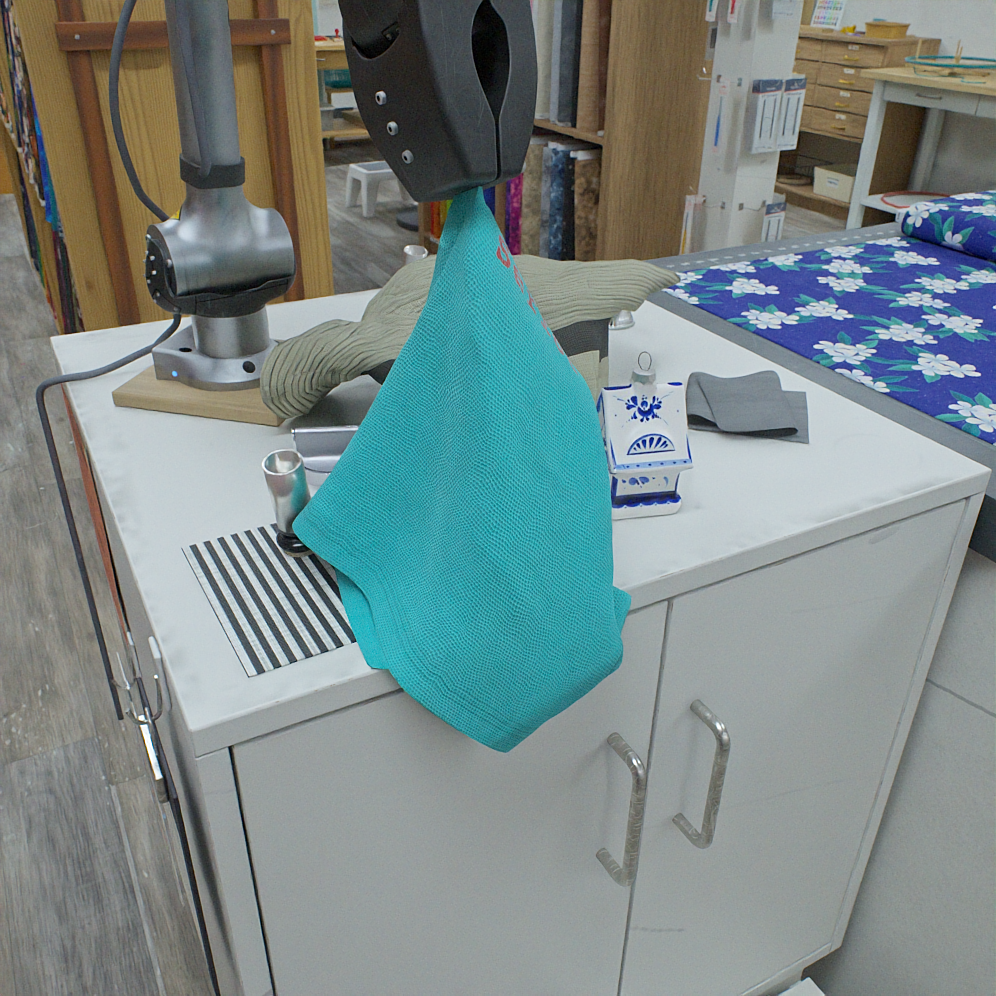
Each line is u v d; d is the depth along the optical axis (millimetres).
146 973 1375
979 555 798
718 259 1337
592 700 631
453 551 513
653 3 2924
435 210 4424
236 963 586
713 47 2936
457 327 496
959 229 1362
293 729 517
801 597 694
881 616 761
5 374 3267
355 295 1085
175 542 633
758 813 814
